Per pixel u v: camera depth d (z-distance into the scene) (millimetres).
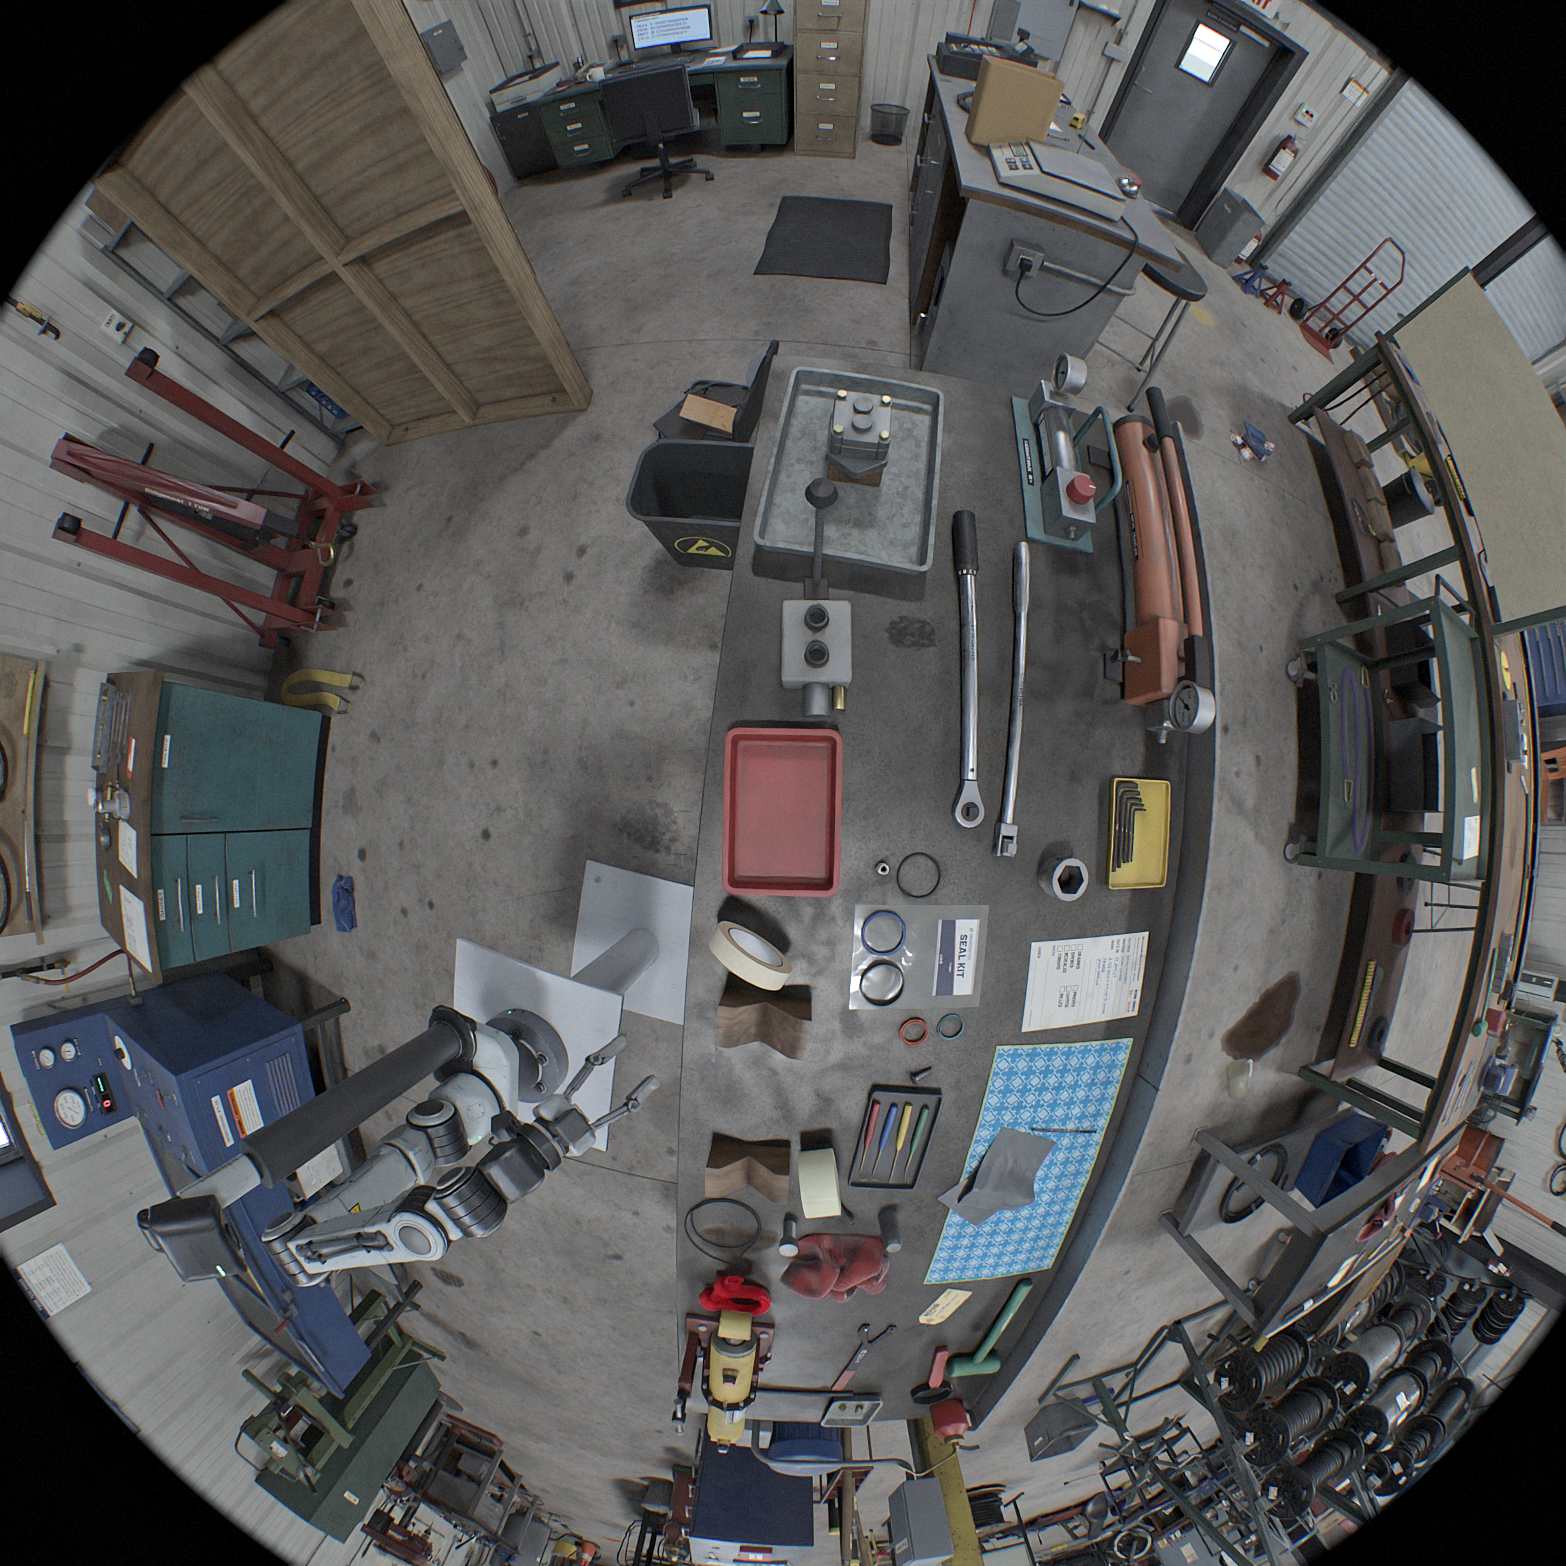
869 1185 662
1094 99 950
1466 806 749
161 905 725
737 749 689
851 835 691
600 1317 1468
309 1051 1512
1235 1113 1500
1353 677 1342
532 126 1246
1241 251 1448
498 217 699
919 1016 682
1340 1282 601
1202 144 934
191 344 517
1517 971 597
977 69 633
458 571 1582
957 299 1048
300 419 1294
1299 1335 801
